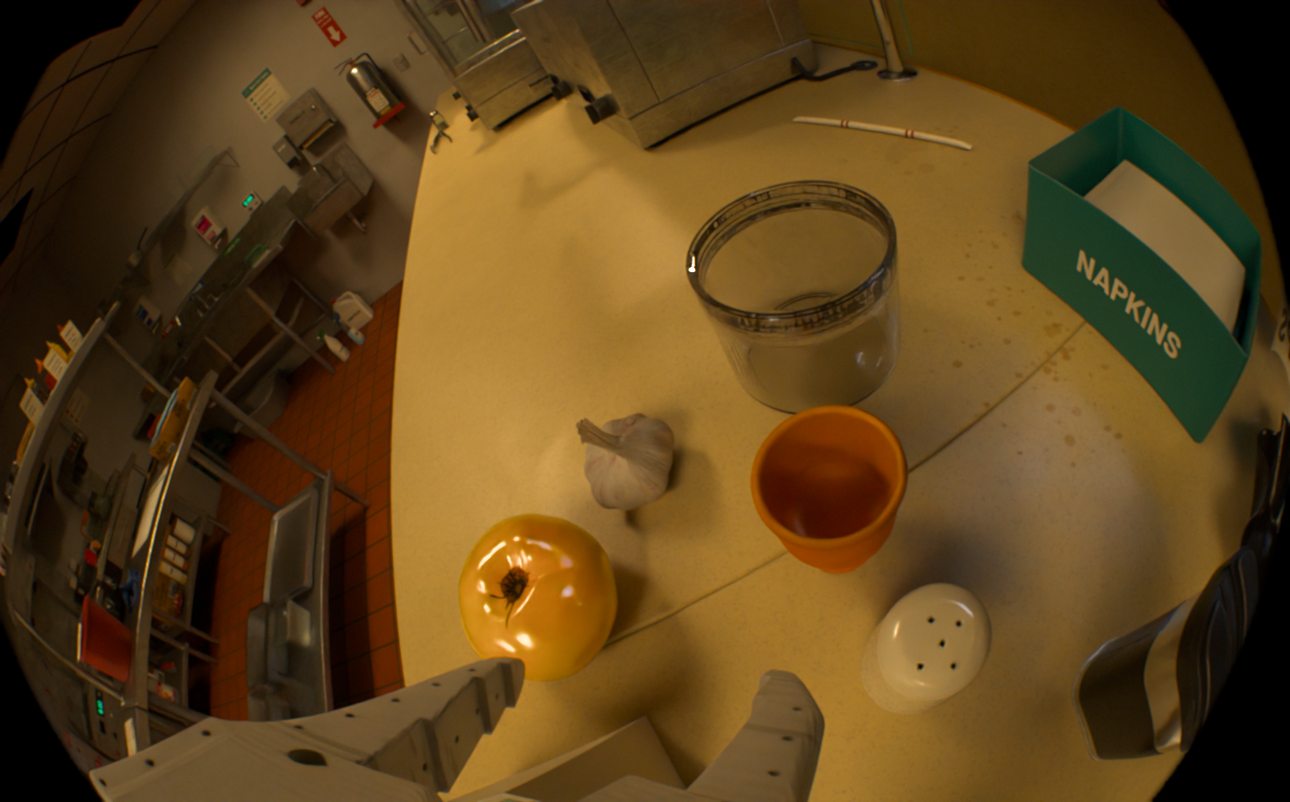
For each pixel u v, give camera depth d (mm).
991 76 1393
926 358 277
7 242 684
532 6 574
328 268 2989
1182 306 128
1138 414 178
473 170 934
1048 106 1190
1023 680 149
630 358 392
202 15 1418
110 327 2349
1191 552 114
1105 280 191
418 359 546
